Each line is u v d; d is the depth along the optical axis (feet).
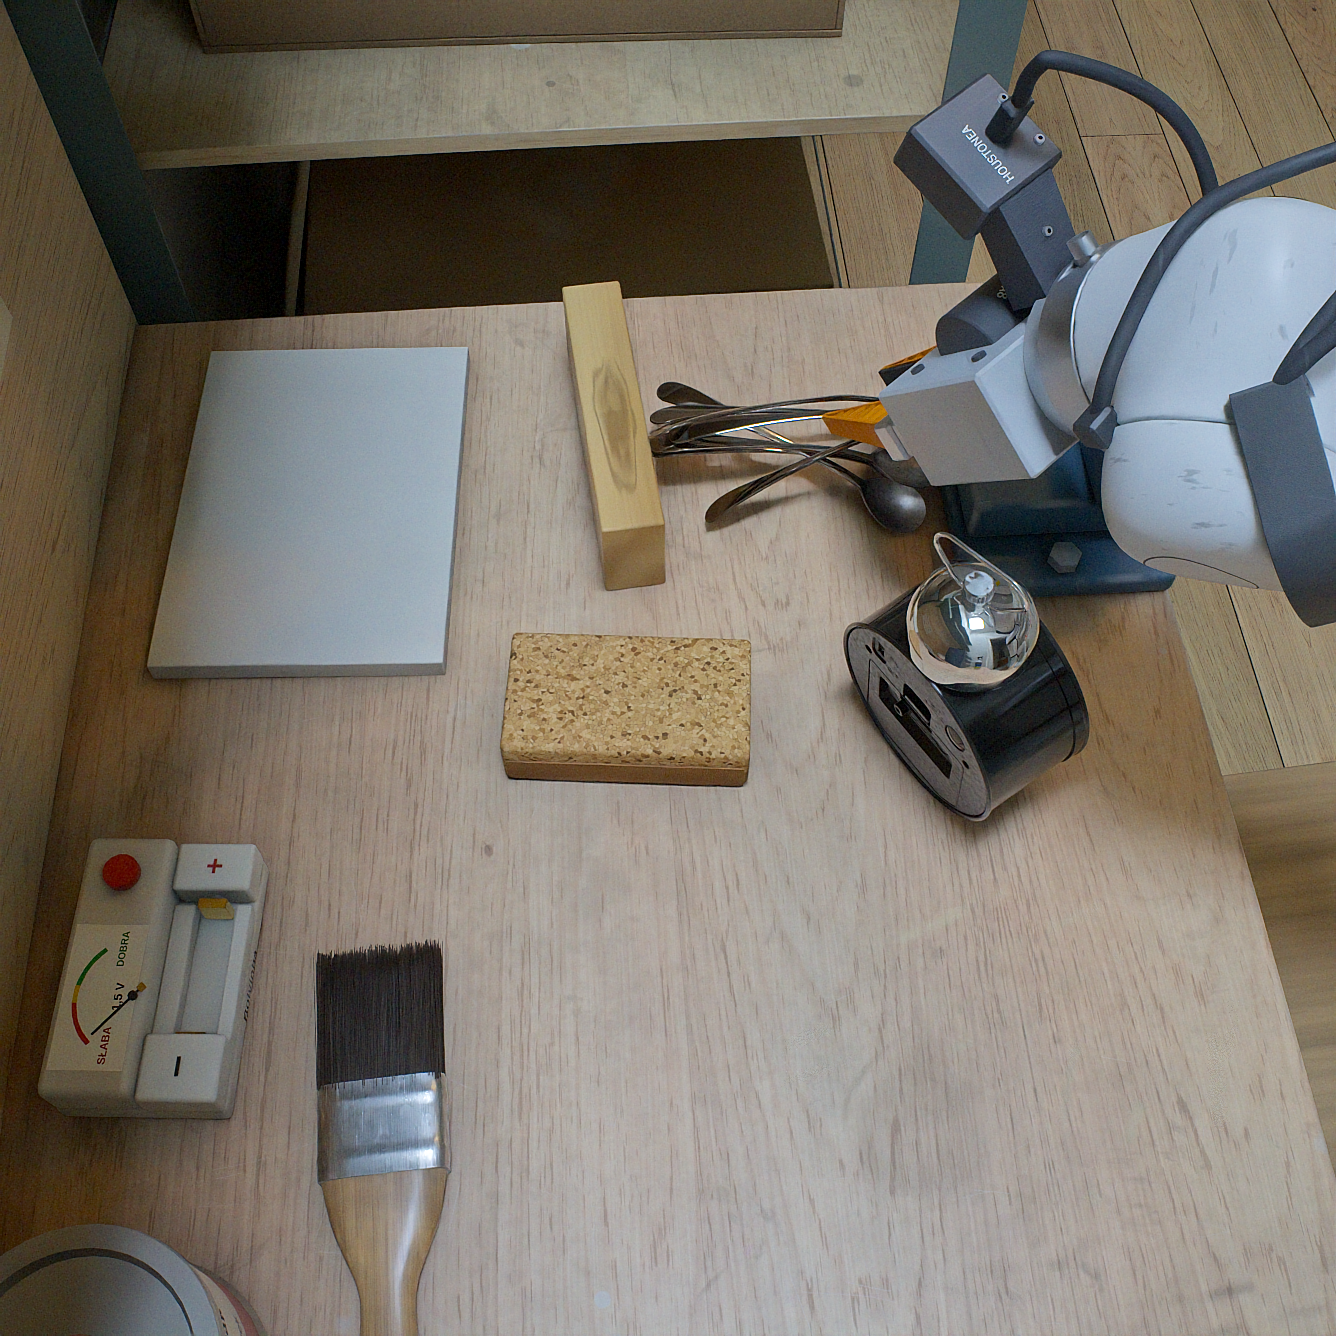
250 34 2.646
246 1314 1.757
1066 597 2.354
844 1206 1.864
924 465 1.984
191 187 3.529
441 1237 1.846
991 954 2.040
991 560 2.336
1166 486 1.496
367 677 2.280
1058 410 1.730
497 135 2.561
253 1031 1.986
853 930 2.060
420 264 3.244
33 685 2.106
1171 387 1.498
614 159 3.423
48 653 2.170
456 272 3.230
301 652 2.258
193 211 3.537
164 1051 1.879
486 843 2.132
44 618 2.162
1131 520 1.548
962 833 2.137
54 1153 1.899
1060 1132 1.911
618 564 2.302
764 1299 1.806
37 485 2.162
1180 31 7.738
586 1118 1.924
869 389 2.586
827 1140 1.908
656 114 2.579
